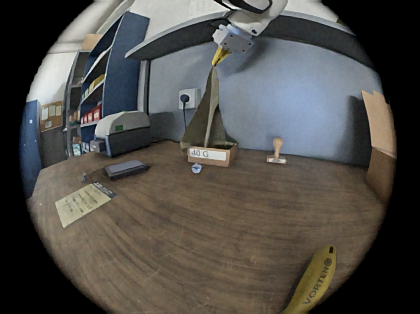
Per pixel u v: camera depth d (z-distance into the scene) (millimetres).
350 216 114
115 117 424
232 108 572
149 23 641
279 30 313
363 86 217
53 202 125
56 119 1514
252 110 536
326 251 61
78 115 1495
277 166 375
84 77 876
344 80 283
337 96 333
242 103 547
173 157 457
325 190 219
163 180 299
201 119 443
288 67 413
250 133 563
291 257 99
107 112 637
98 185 240
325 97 368
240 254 121
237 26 229
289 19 214
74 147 1350
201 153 394
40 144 1093
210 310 52
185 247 133
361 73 197
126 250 111
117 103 687
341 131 361
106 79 563
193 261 114
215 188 271
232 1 129
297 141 478
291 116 467
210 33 436
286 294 52
